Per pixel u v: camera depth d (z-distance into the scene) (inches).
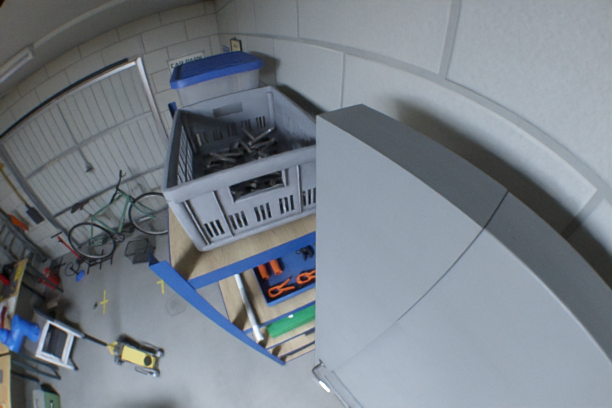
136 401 47.10
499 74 6.31
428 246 3.97
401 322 6.00
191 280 14.85
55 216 72.88
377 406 17.32
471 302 3.44
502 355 2.98
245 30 35.64
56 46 25.89
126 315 69.86
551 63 4.13
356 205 5.53
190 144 23.82
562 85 4.12
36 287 61.85
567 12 2.53
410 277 4.82
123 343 56.84
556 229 5.97
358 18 11.84
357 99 15.82
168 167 13.18
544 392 2.03
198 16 60.86
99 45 46.99
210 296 79.98
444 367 4.86
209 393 54.80
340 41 14.56
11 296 36.07
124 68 59.21
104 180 82.68
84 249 90.49
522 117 6.20
